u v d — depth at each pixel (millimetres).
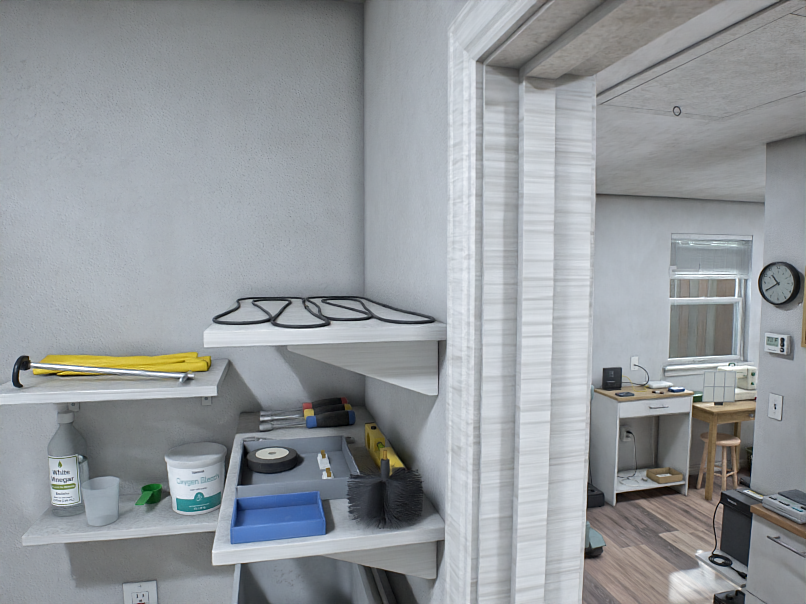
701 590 2967
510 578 568
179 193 1120
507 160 535
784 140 2362
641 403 4087
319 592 913
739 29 1246
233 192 1145
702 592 2947
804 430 2293
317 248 1195
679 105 1869
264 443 892
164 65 1095
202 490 1044
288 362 1197
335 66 1177
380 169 1027
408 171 821
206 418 1164
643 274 4440
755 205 4673
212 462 1049
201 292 1144
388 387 988
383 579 1018
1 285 1051
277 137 1159
